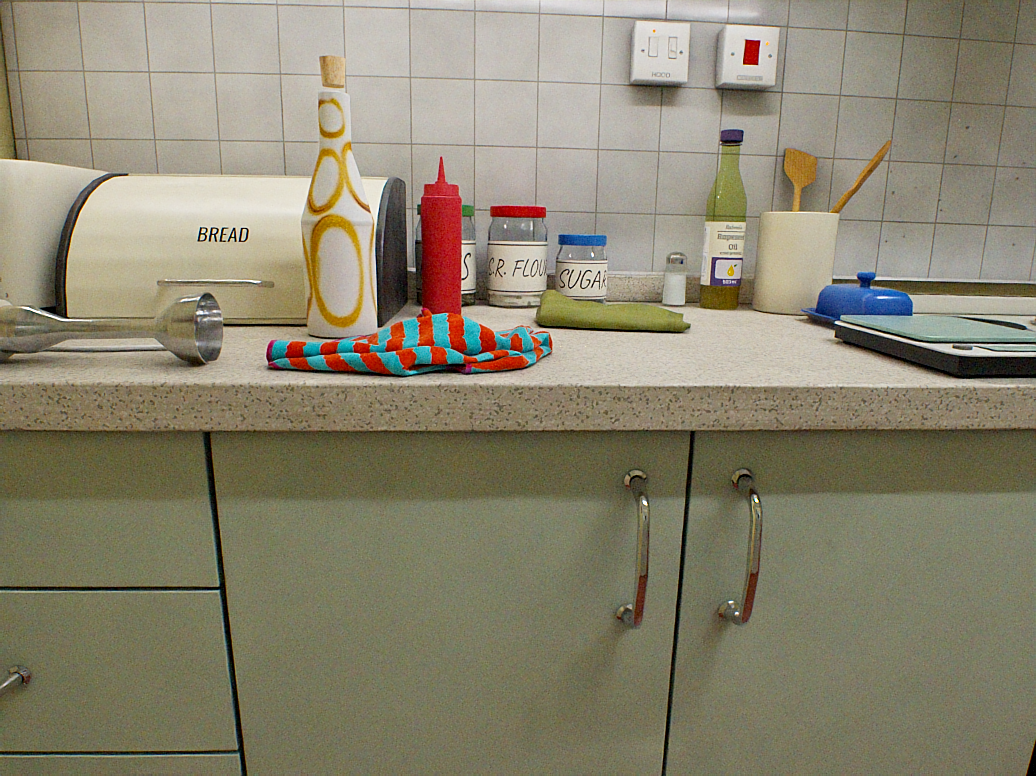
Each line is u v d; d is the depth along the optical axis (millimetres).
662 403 528
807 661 618
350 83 1017
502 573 575
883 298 806
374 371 534
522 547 570
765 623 605
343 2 990
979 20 1059
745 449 564
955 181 1117
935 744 653
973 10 1054
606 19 1021
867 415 543
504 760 620
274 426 510
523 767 623
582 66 1035
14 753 587
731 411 534
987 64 1076
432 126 1040
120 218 778
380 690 593
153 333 552
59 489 530
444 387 513
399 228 924
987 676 639
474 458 549
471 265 995
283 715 592
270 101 1014
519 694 604
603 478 561
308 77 1010
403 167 1051
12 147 1000
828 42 1051
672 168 1080
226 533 549
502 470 553
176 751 600
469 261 989
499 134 1050
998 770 668
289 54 1001
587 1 1013
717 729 629
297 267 774
